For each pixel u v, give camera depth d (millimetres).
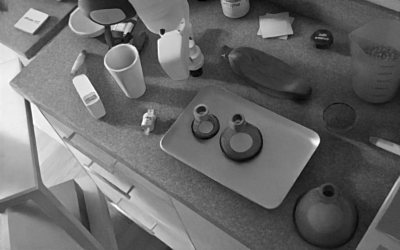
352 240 909
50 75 1273
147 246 1939
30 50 1362
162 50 1010
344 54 1146
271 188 991
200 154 1063
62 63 1290
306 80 1090
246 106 1104
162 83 1193
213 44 1234
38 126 2202
